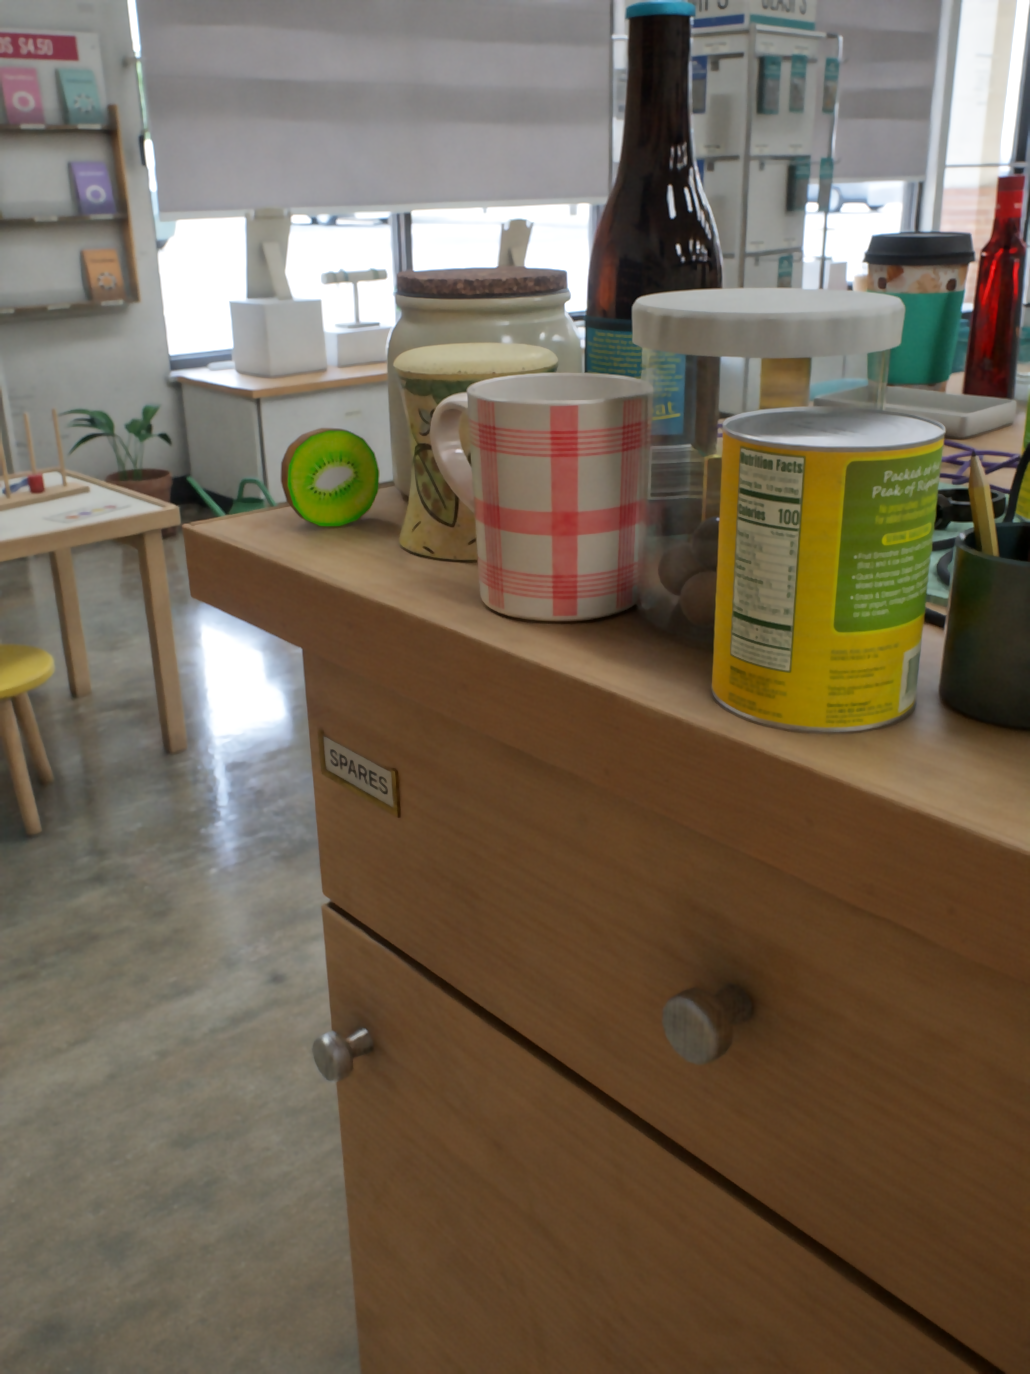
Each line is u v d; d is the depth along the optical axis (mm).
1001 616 445
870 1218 518
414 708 678
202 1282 1368
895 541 434
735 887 528
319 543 703
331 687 739
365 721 719
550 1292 723
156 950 1957
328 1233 1429
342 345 4496
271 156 4523
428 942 730
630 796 505
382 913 762
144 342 4364
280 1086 1661
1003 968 393
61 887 2136
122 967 1917
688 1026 524
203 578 742
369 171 4791
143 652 3187
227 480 4384
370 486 735
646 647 542
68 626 2855
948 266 1015
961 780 420
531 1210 716
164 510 2434
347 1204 907
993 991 444
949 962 455
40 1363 1278
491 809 648
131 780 2511
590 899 605
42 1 3867
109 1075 1687
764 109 2764
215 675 3032
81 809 2399
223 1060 1711
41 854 2242
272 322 4253
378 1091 823
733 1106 565
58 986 1874
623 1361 684
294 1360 1276
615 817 575
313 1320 1321
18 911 2069
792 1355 575
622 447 547
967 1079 463
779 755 440
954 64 6844
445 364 634
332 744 754
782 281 2872
